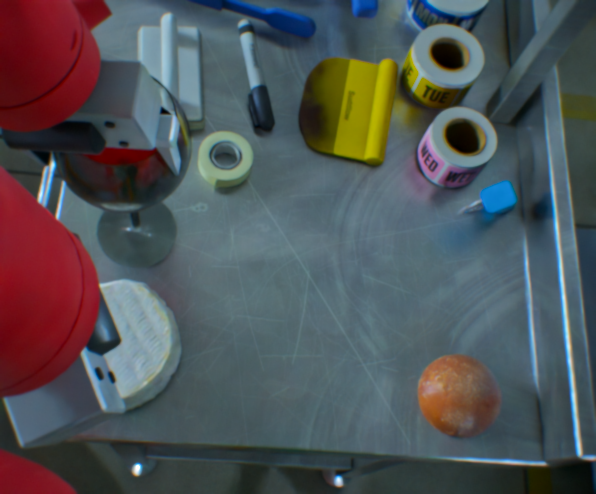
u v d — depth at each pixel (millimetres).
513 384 716
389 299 733
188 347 689
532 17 808
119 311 654
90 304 280
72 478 1421
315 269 734
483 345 727
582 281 1495
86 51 385
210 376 682
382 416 688
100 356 338
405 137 805
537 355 723
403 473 1504
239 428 668
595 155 1856
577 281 688
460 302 741
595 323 1464
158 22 819
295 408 681
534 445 697
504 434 697
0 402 1455
